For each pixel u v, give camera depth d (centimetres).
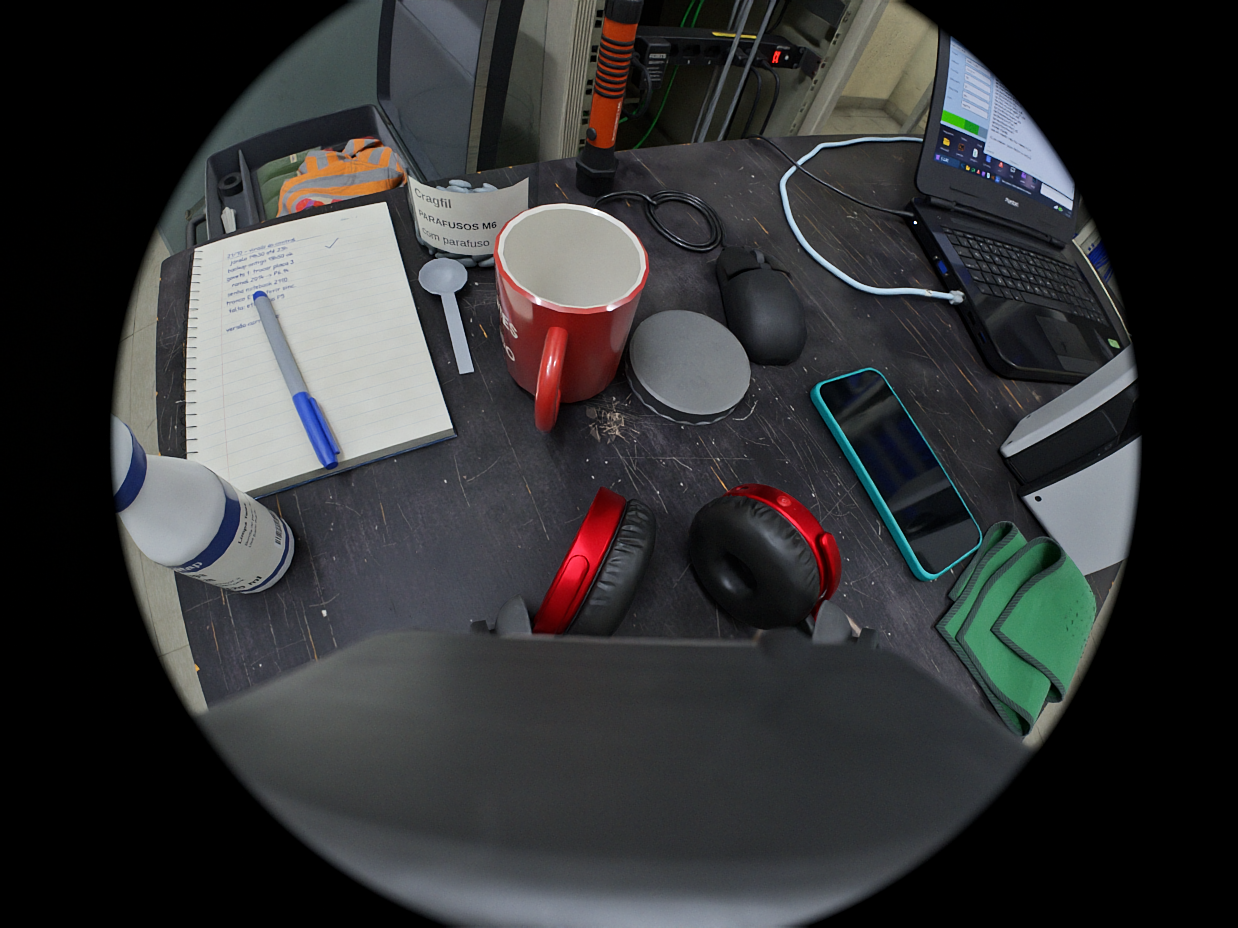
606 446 28.3
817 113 78.5
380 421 25.0
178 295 27.0
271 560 19.8
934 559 28.4
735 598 22.2
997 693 24.9
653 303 34.6
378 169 67.6
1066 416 28.9
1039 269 48.6
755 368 33.7
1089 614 25.4
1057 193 49.9
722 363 31.3
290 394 24.6
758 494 21.6
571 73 51.8
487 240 30.3
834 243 43.3
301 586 21.4
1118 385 24.6
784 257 40.5
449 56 52.9
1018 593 27.6
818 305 38.4
